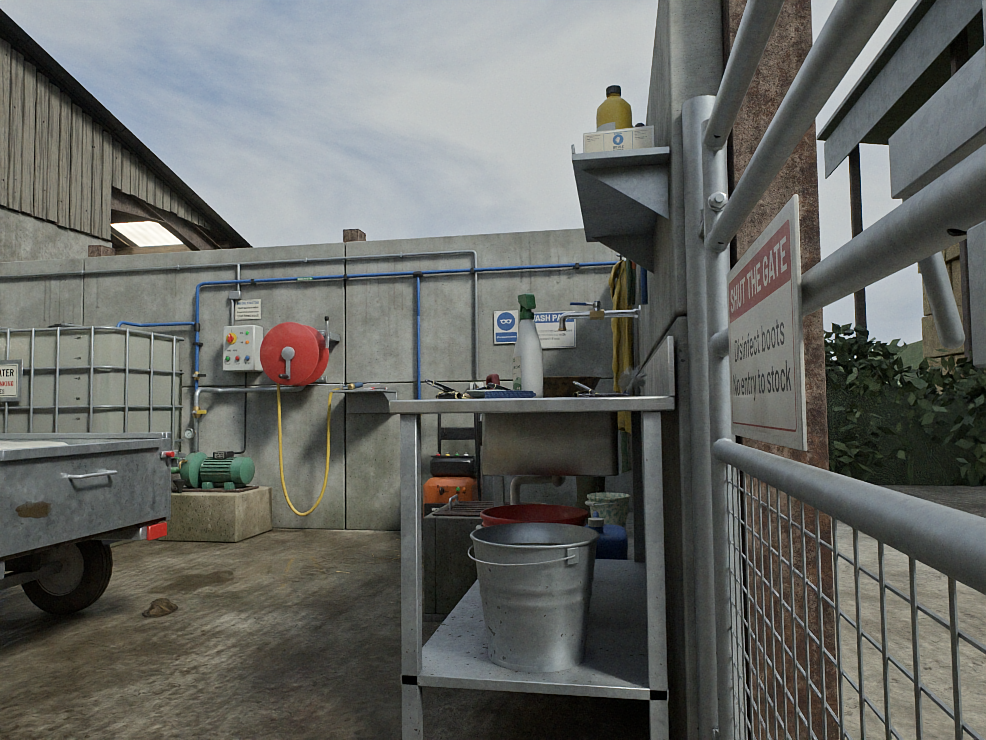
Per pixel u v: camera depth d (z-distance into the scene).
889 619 2.570
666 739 1.326
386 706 1.870
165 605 2.761
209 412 4.868
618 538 2.578
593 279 4.423
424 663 1.485
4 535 1.911
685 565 1.335
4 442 2.594
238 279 4.849
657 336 1.927
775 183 1.275
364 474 4.637
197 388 4.846
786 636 1.234
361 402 4.651
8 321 5.207
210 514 4.258
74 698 1.949
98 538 2.516
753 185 0.831
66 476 2.130
